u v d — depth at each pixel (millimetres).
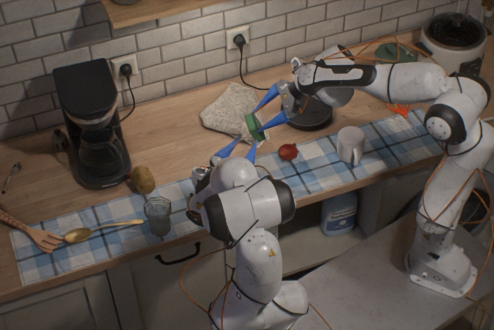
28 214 2499
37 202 2532
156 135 2724
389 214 2939
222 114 2734
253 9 2730
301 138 2703
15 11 2393
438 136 2036
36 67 2561
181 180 2583
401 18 3030
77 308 2526
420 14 3054
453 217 2224
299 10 2813
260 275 1850
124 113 2800
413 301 2457
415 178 2779
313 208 3049
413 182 2851
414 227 2650
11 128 2695
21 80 2575
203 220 1844
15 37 2455
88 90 2394
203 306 2792
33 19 2436
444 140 2040
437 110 2013
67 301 2482
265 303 1944
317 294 2480
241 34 2774
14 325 2466
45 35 2493
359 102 2818
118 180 2553
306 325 2406
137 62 2701
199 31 2709
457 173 2144
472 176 2144
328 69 2222
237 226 1824
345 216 2887
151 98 2837
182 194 2543
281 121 2461
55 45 2530
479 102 2055
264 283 1874
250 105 2793
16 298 2367
